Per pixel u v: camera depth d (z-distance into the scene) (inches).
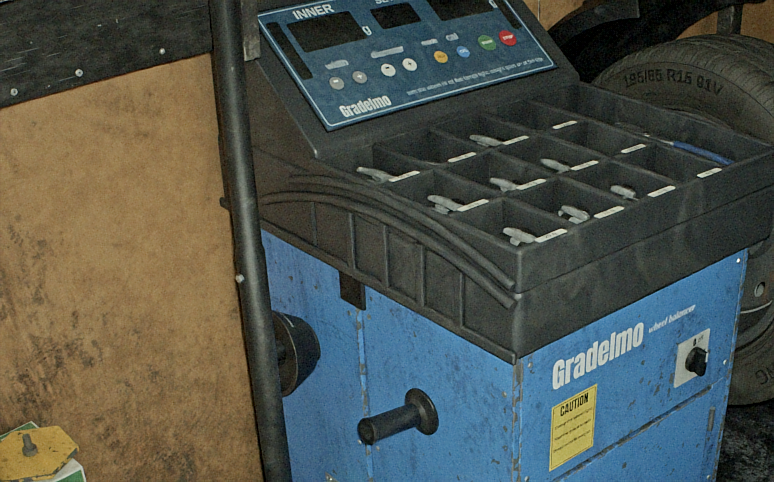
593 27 71.75
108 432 65.42
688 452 65.94
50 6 42.25
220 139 60.57
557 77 64.66
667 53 64.76
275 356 55.47
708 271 58.92
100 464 65.98
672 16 76.22
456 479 58.02
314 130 54.79
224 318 68.17
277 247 62.25
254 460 75.29
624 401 58.48
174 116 59.25
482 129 61.35
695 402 63.86
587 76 78.31
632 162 56.62
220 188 63.67
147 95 57.43
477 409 53.96
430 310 51.71
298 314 63.56
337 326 60.76
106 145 57.02
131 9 44.97
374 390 60.58
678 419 63.27
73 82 44.61
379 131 56.72
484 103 61.12
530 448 54.13
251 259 51.64
